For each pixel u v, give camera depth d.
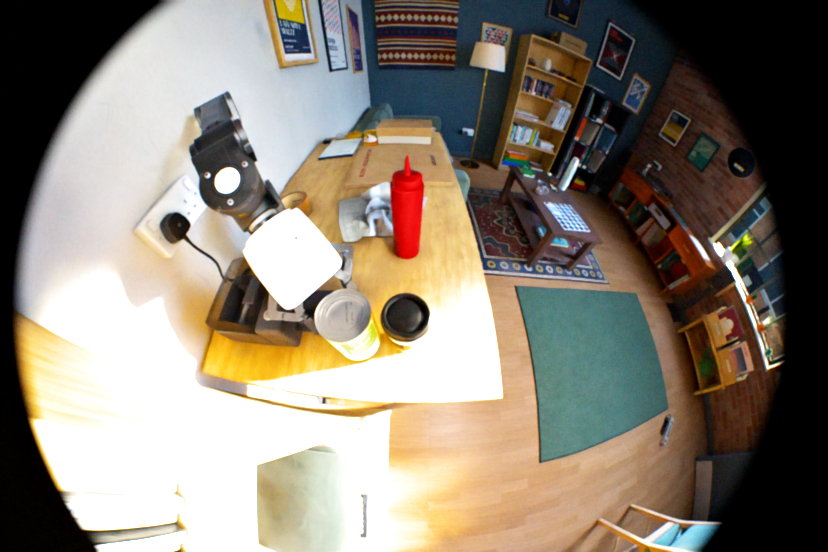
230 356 0.332
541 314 1.318
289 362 0.329
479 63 1.122
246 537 0.051
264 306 0.288
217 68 0.184
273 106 0.437
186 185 0.227
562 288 1.417
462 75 1.456
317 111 0.733
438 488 0.867
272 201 0.205
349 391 0.307
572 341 1.209
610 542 0.441
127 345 0.161
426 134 0.685
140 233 0.168
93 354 0.078
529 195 1.349
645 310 1.287
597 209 2.033
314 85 0.629
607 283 1.436
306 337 0.350
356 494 0.287
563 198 1.349
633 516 0.484
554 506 0.718
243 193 0.138
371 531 0.468
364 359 0.329
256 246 0.204
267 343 0.324
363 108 1.562
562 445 0.898
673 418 0.757
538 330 1.264
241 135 0.149
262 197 0.178
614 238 1.759
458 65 1.353
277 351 0.338
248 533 0.054
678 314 1.206
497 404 1.070
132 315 0.174
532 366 1.158
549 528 0.646
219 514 0.051
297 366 0.326
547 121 1.642
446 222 0.476
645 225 1.490
